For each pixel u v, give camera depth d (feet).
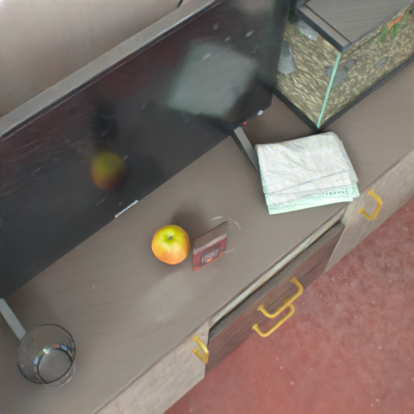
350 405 5.600
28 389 3.795
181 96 3.640
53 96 2.925
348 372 5.737
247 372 5.737
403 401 5.617
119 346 3.918
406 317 5.981
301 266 4.996
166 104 3.590
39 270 3.946
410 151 4.620
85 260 4.190
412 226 6.432
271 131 4.677
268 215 4.348
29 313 4.018
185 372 4.814
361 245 6.333
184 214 4.352
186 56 3.387
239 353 5.819
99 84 3.046
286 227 4.305
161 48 3.184
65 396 3.776
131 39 3.089
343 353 5.819
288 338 5.885
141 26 4.156
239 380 5.703
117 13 3.911
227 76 3.843
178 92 3.588
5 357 3.886
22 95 3.845
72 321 3.994
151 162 3.949
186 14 3.167
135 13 4.025
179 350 4.201
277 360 5.789
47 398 3.770
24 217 3.410
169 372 4.451
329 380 5.703
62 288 4.098
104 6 3.790
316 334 5.903
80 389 3.795
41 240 3.701
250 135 4.661
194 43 3.353
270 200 4.342
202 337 4.390
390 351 5.828
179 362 4.445
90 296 4.072
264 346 5.850
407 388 5.670
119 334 3.954
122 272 4.150
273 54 4.050
